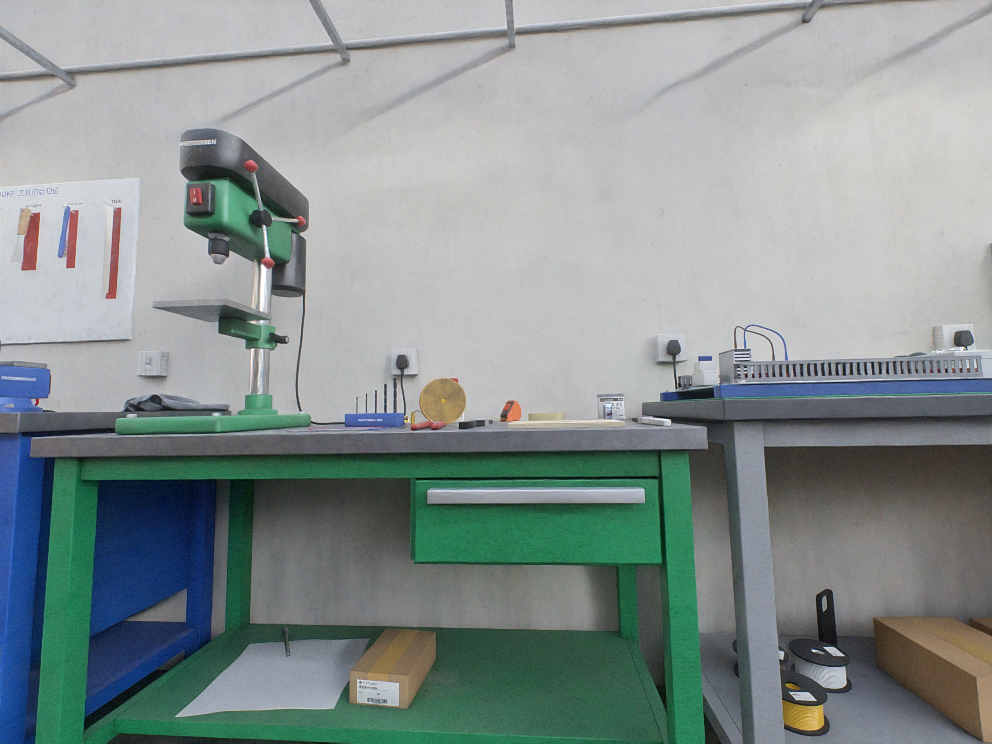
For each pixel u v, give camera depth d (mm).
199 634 1367
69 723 866
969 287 1355
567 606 1372
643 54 1509
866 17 1455
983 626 1059
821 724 894
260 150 1600
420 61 1577
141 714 978
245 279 1560
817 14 1470
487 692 1030
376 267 1523
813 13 1438
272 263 1066
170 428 897
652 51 1507
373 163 1558
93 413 1033
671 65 1497
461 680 1078
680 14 1491
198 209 1000
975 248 1363
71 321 1590
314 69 1610
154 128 1645
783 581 1326
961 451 1316
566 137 1506
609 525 792
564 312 1454
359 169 1560
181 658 1461
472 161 1527
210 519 1423
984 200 1373
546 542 799
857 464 1337
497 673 1104
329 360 1508
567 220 1480
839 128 1431
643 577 1361
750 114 1459
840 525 1326
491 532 808
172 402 1345
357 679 1001
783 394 812
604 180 1482
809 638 1239
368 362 1495
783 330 1390
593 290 1452
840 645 1200
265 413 1167
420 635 1160
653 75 1499
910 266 1375
